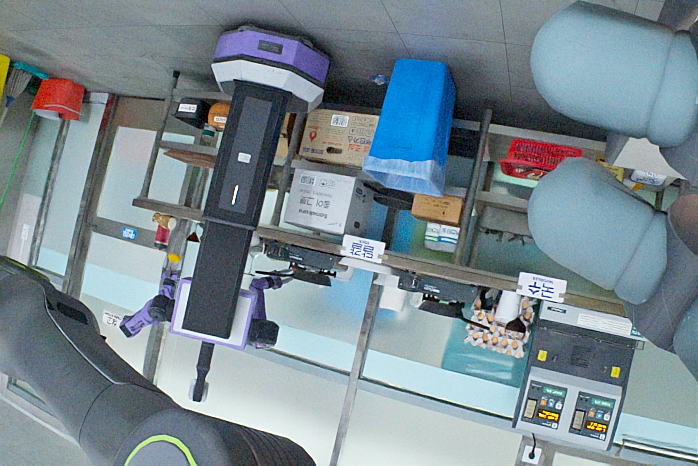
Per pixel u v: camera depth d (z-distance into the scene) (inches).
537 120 98.14
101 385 13.57
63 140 163.77
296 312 273.61
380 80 96.39
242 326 87.53
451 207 94.81
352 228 102.90
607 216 2.70
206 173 137.93
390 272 97.38
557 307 88.80
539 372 96.22
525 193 119.31
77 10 89.33
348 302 131.70
